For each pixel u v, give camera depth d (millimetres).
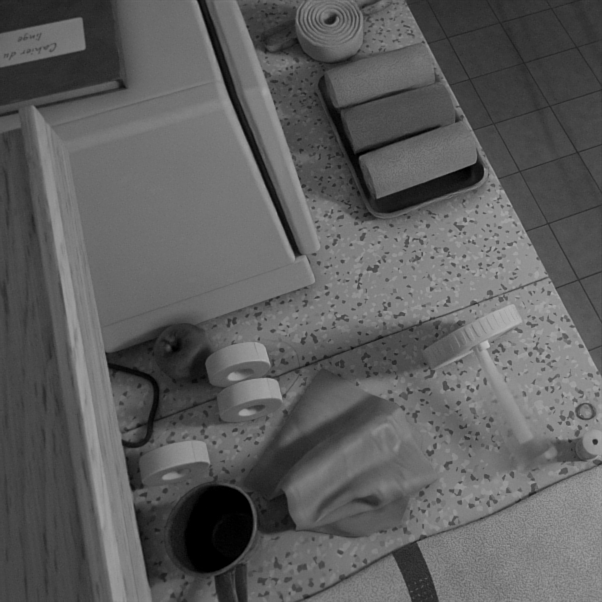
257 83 525
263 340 817
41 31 527
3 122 501
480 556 708
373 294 848
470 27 2288
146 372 797
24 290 299
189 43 540
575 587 697
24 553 250
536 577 701
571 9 2336
